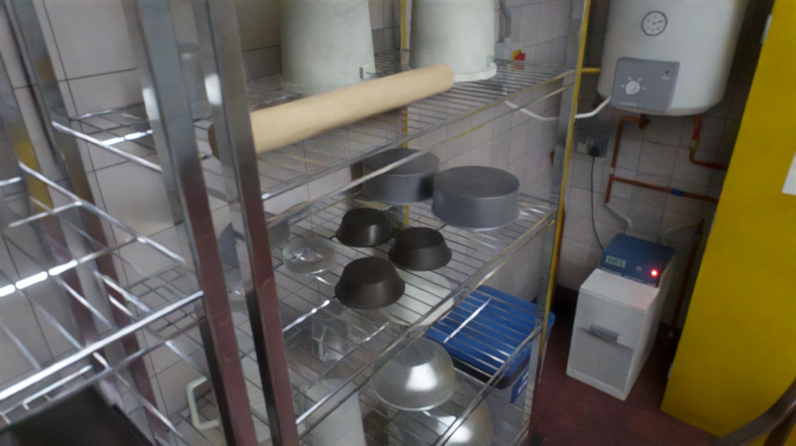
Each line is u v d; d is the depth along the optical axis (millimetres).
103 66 842
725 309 1954
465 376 1800
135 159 630
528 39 1971
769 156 1691
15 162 754
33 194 777
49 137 809
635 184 2438
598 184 2584
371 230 1067
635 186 2471
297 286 1339
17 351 856
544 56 2120
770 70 1609
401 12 1310
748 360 1968
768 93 1633
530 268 2662
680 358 2139
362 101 728
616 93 1891
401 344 1184
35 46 730
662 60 1789
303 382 1464
